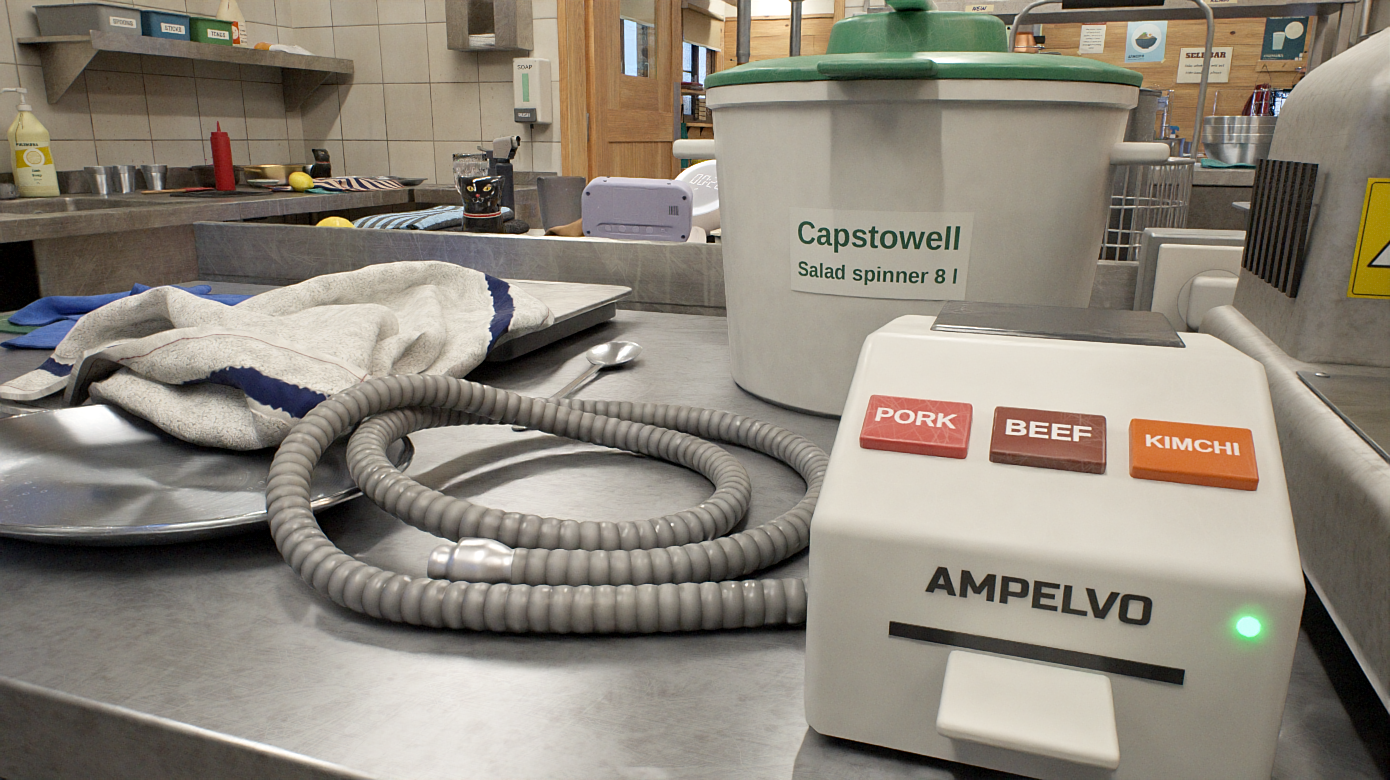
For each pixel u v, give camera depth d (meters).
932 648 0.256
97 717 0.295
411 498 0.383
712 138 10.024
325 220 1.304
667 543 0.386
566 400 0.562
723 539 0.376
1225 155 2.463
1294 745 0.278
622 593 0.332
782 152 0.562
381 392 0.462
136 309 0.624
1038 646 0.246
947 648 0.255
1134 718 0.243
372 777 0.263
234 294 1.021
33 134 2.554
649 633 0.339
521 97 3.202
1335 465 0.315
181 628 0.340
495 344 0.696
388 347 0.611
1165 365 0.284
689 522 0.395
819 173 0.550
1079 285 0.590
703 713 0.292
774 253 0.588
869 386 0.296
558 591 0.333
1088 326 0.325
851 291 0.562
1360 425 0.325
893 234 0.543
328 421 0.430
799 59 0.553
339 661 0.319
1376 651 0.262
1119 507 0.247
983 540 0.246
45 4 2.670
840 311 0.570
